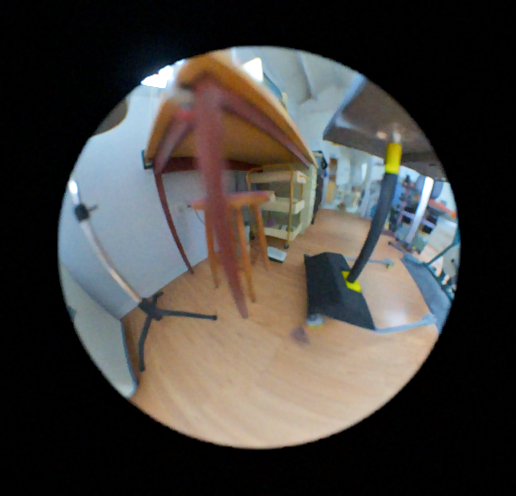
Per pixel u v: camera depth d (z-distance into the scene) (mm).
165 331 316
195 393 144
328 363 220
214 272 499
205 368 228
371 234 281
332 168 3104
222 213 185
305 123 1497
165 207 415
